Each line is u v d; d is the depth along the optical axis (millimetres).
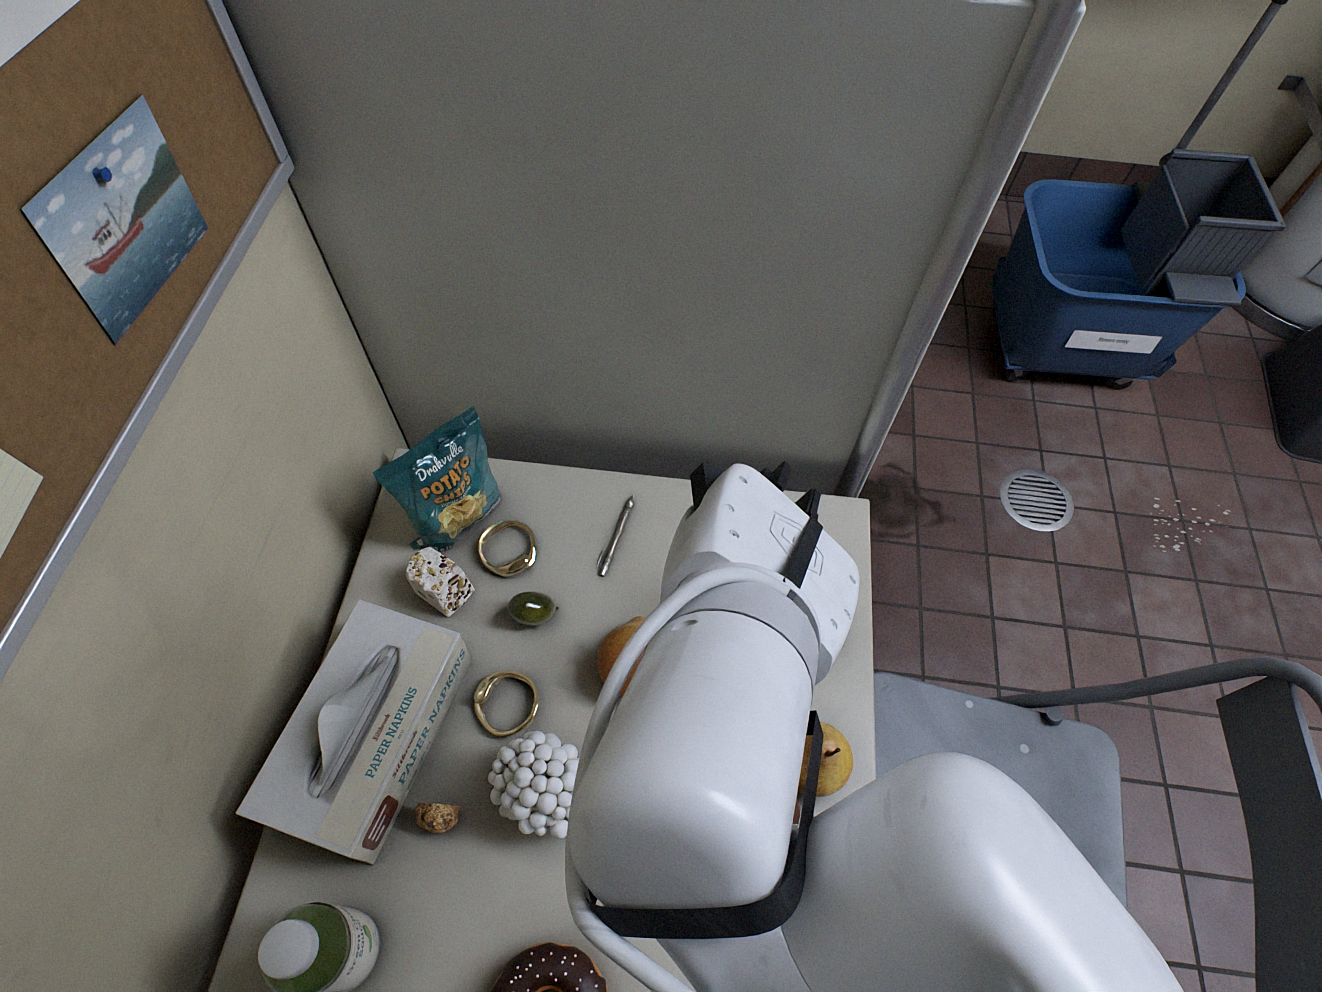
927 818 242
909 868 237
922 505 1836
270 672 796
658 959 718
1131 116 2149
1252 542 1812
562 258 753
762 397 895
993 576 1748
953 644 1665
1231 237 1613
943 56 548
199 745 691
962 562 1764
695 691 279
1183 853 1469
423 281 804
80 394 494
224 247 617
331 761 724
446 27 575
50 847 535
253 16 586
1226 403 2017
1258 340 2131
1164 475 1899
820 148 620
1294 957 788
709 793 241
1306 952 776
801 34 547
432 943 719
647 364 871
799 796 794
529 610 843
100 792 576
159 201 539
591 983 674
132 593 583
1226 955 1386
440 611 879
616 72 588
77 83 464
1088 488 1873
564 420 983
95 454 513
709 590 344
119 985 624
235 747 749
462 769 797
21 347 448
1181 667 1654
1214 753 1565
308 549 842
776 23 543
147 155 523
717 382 882
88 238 483
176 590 633
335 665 771
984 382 2029
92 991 594
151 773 631
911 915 234
